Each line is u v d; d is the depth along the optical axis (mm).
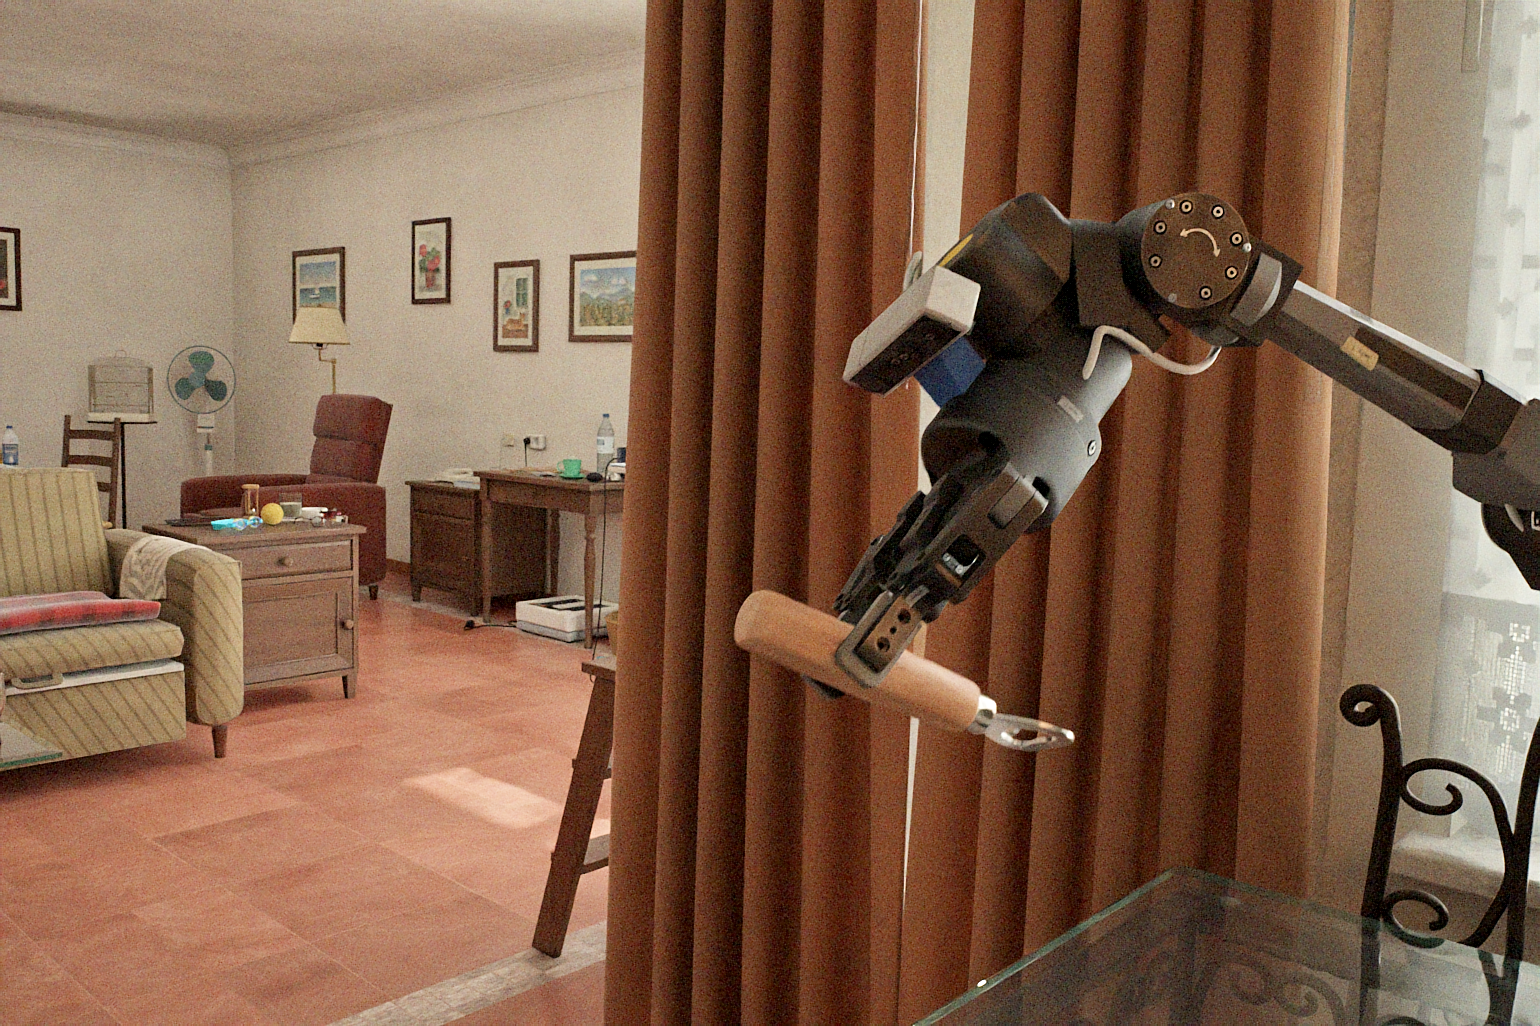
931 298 559
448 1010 2312
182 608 3639
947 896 1539
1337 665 1350
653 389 1838
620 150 5849
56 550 3818
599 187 5963
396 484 7313
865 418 1646
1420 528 1275
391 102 6787
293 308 7967
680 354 1756
